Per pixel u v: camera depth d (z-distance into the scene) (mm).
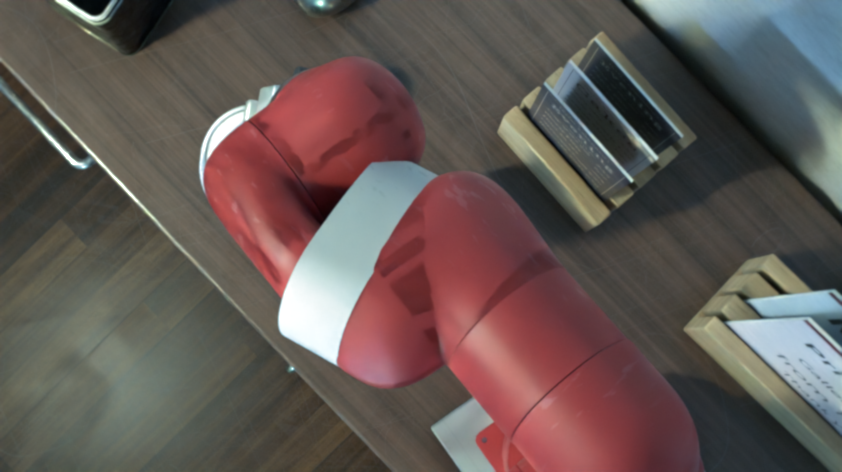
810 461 1171
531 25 1196
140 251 2079
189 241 1179
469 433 1157
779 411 1126
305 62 1192
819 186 1195
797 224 1186
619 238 1183
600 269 1181
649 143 1061
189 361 2067
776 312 1046
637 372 619
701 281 1181
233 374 2066
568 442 609
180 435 2059
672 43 1217
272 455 2058
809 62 996
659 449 603
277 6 1195
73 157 1295
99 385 2063
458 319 636
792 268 1183
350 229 651
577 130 993
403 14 1196
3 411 2059
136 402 2062
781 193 1188
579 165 1082
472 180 668
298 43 1193
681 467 619
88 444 2056
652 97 1107
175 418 2061
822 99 1031
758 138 1230
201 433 2059
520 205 1185
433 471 1167
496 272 635
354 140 671
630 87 988
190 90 1189
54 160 2087
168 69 1190
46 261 2076
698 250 1183
